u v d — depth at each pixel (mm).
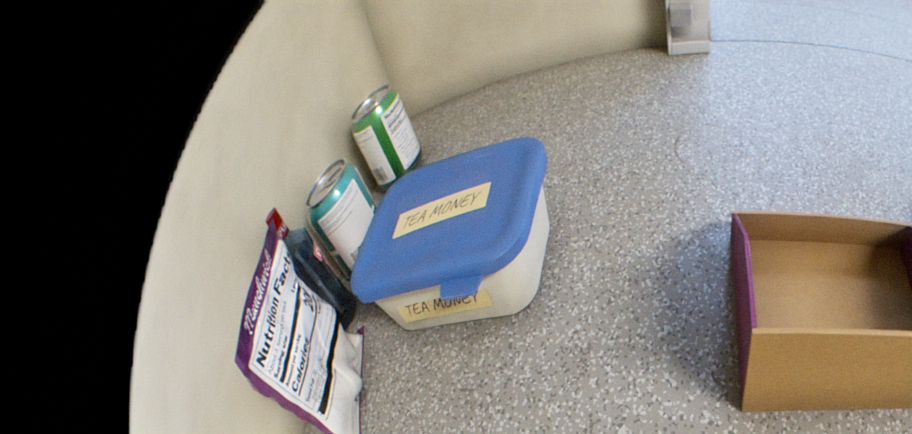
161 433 102
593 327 339
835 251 356
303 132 258
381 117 325
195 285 139
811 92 440
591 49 471
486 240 280
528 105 446
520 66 468
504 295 318
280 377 213
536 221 326
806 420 313
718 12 520
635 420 315
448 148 431
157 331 85
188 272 124
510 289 315
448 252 279
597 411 318
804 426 312
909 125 427
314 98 257
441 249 280
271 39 124
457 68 437
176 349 122
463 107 462
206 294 159
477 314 335
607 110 430
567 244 366
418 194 305
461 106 464
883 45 501
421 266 273
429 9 339
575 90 450
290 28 151
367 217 325
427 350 339
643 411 317
